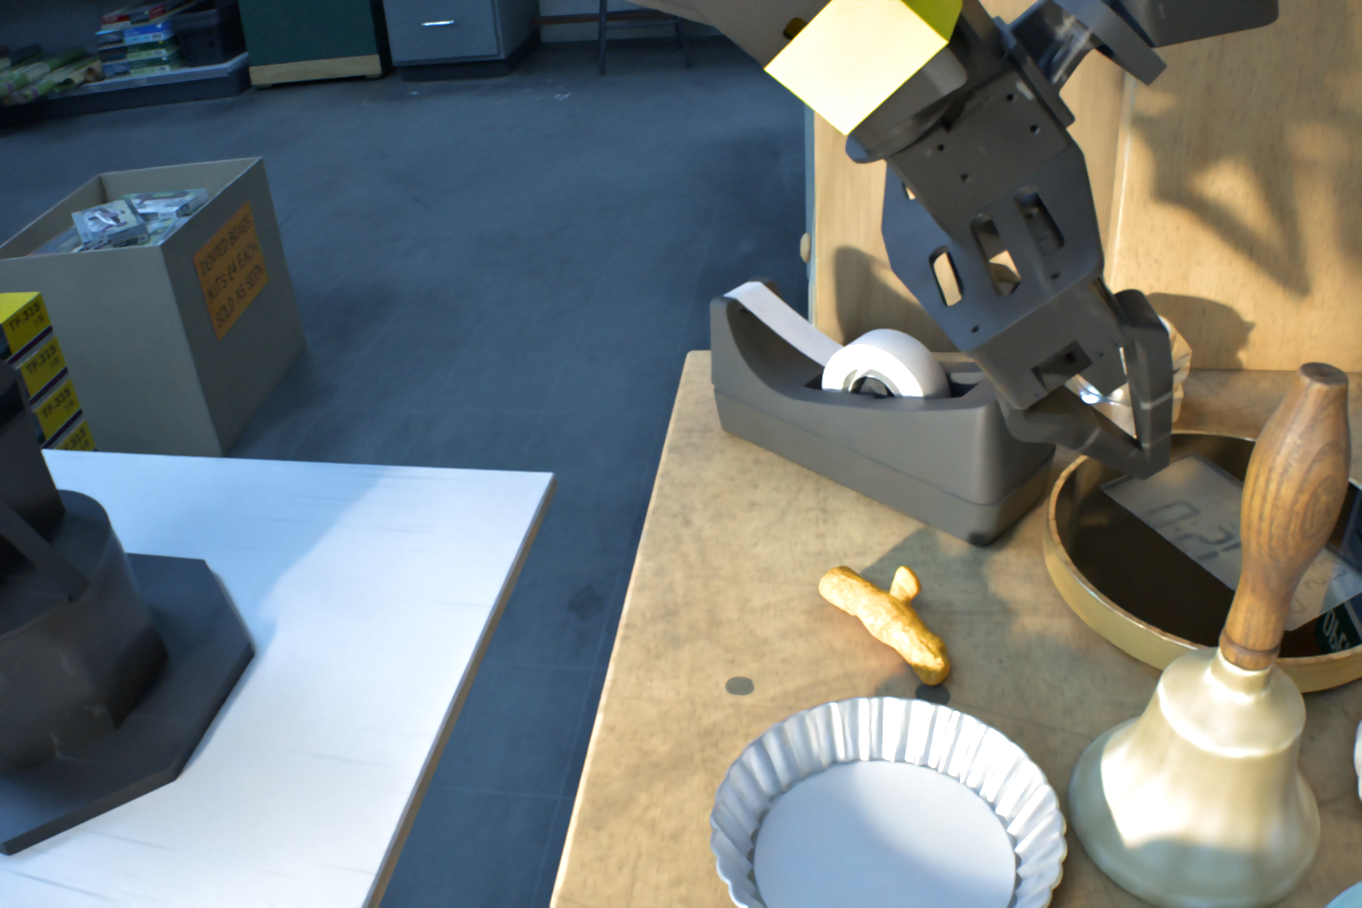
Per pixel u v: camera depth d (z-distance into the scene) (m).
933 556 0.453
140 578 0.581
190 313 1.911
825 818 0.344
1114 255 0.540
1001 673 0.394
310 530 0.626
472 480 0.660
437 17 4.227
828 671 0.401
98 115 4.601
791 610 0.431
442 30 4.254
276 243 2.263
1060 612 0.419
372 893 0.418
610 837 0.344
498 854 1.260
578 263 2.696
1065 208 0.290
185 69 4.538
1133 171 0.515
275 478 0.675
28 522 0.482
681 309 2.444
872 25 0.272
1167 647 0.371
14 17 4.993
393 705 0.505
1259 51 0.475
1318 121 0.487
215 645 0.532
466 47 4.283
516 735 1.420
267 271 2.223
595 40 4.835
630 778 0.364
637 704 0.393
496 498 0.643
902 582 0.411
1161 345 0.306
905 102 0.287
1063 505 0.438
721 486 0.504
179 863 0.429
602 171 3.271
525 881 1.226
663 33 4.798
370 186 3.321
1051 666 0.395
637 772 0.366
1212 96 0.490
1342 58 0.469
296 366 2.338
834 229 0.592
